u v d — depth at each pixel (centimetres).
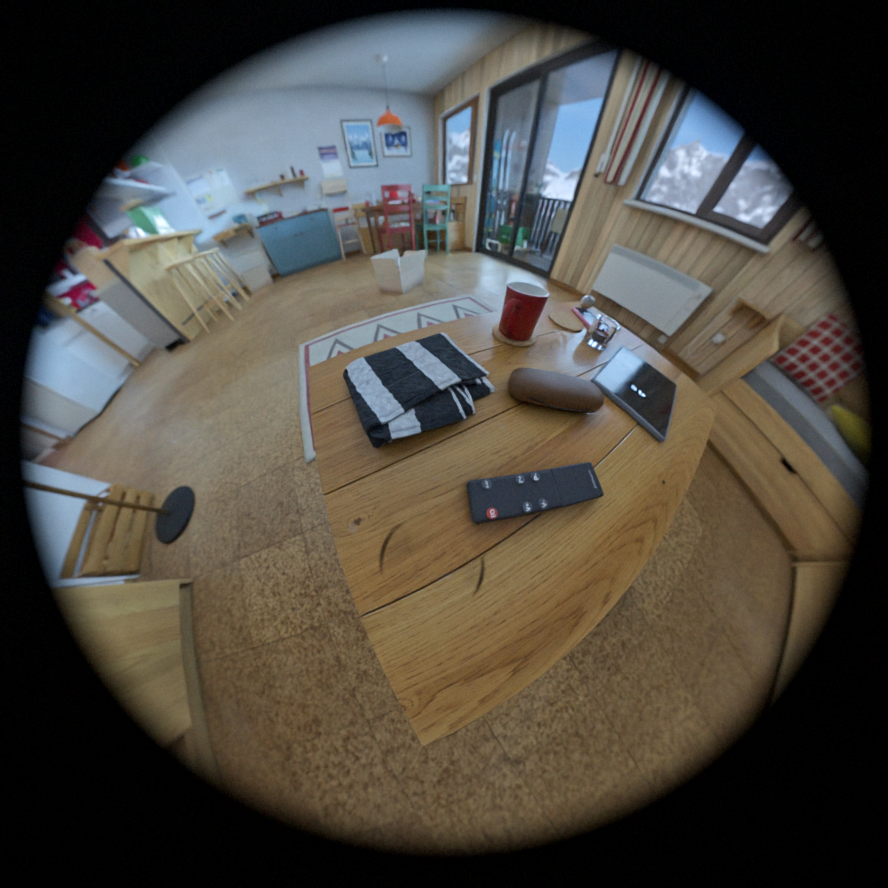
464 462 21.6
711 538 45.2
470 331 36.5
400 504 19.0
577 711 25.1
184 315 127.7
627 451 22.4
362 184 196.0
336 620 38.9
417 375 24.9
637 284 106.6
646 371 31.3
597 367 32.3
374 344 33.9
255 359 101.9
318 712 24.7
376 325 114.4
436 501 19.3
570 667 31.9
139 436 67.0
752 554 38.0
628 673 28.3
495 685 10.2
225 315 164.3
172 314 111.9
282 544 48.4
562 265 160.3
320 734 21.5
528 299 26.3
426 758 20.6
